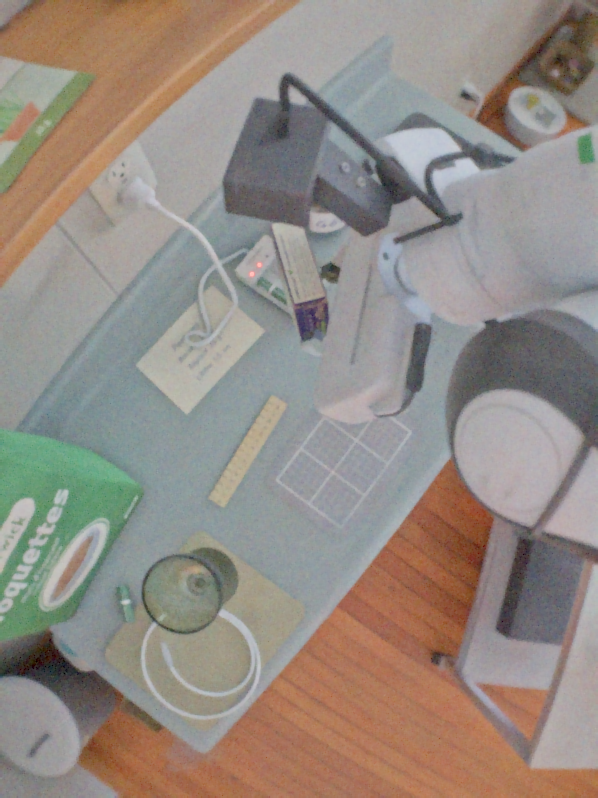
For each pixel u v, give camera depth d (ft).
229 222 2.588
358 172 1.027
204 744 2.207
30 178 0.824
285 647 2.296
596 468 0.660
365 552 2.371
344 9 2.080
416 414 2.480
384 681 4.821
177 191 2.133
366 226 1.091
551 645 4.187
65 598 2.032
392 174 0.849
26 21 0.906
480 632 4.221
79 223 1.735
